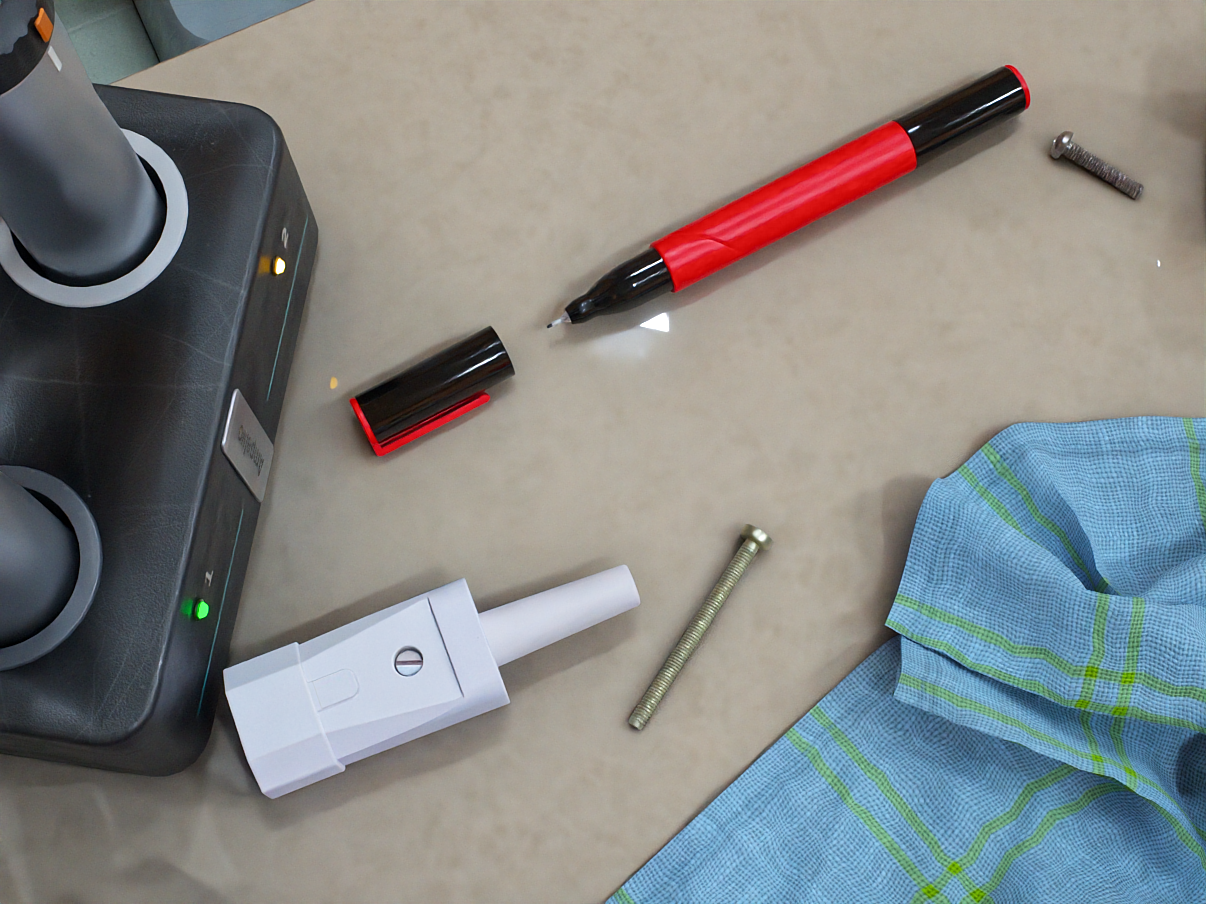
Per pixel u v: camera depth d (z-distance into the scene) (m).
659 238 0.434
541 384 0.423
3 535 0.320
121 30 1.304
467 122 0.444
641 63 0.449
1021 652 0.387
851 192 0.427
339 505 0.414
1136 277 0.431
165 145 0.384
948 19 0.453
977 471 0.414
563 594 0.391
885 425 0.419
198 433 0.364
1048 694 0.383
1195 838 0.381
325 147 0.442
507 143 0.442
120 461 0.363
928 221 0.436
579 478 0.416
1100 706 0.378
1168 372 0.423
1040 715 0.388
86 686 0.348
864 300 0.429
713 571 0.409
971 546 0.391
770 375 0.423
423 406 0.410
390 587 0.408
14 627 0.346
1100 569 0.391
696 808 0.392
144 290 0.374
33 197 0.339
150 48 1.299
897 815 0.390
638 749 0.396
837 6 0.454
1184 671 0.372
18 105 0.309
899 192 0.438
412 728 0.380
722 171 0.440
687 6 0.454
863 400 0.421
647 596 0.407
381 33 0.452
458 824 0.391
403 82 0.447
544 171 0.440
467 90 0.447
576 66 0.449
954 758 0.394
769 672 0.401
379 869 0.388
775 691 0.400
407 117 0.444
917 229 0.435
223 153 0.384
